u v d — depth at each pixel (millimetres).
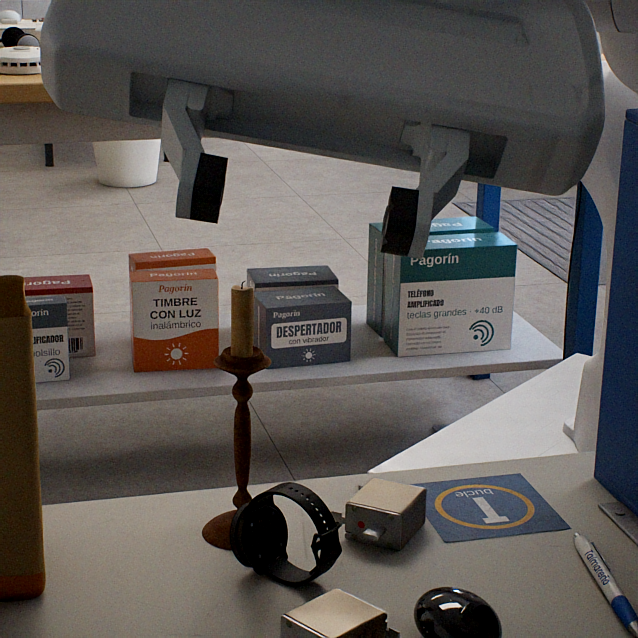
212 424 3141
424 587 969
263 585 968
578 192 2784
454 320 2931
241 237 4621
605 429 1113
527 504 1092
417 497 1036
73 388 2733
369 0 520
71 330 2876
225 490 1108
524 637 910
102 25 491
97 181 5339
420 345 2931
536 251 4507
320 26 505
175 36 493
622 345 1075
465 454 1412
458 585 972
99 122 2479
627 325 1065
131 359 2890
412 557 1009
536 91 501
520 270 4314
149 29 493
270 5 508
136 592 956
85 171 5495
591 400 1408
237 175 5472
